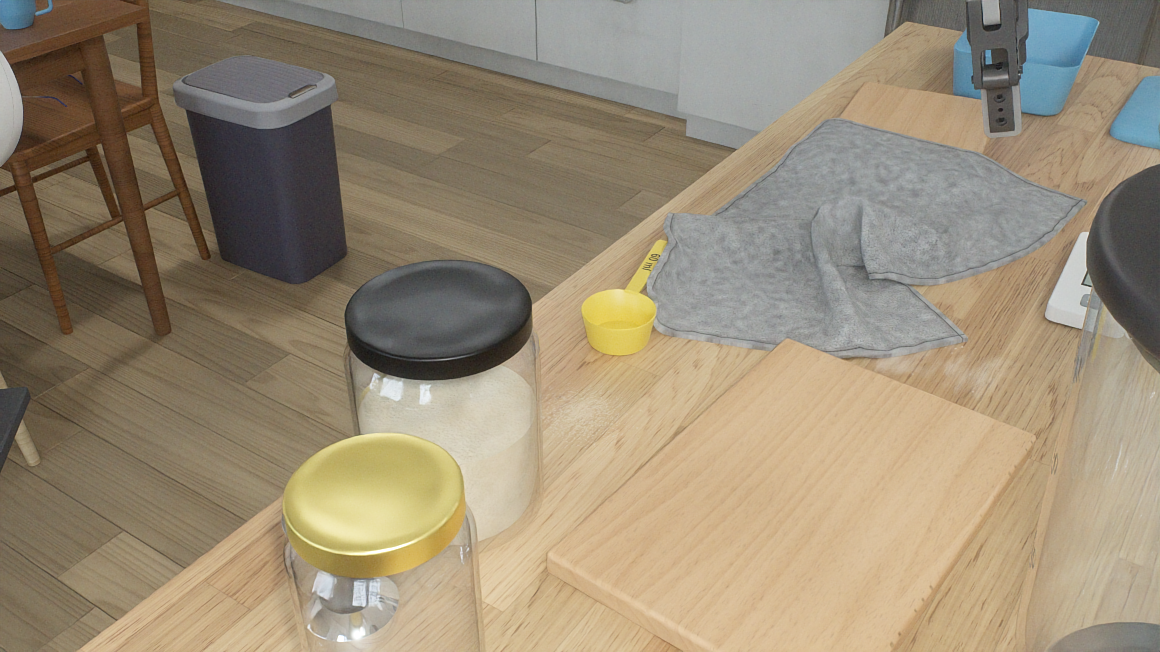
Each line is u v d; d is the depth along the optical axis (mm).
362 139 3402
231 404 2297
